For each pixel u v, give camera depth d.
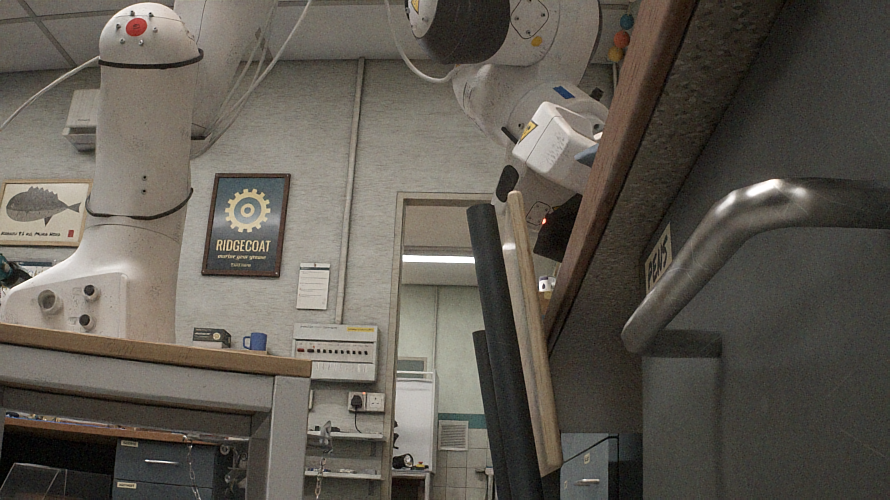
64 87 4.254
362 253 3.884
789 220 0.140
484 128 0.746
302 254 3.891
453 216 6.471
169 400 0.632
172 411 0.938
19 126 4.186
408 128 4.092
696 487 0.279
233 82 4.215
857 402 0.154
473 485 7.743
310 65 4.231
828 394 0.170
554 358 0.701
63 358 0.599
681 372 0.311
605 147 0.336
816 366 0.178
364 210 3.955
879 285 0.147
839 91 0.166
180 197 0.829
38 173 4.084
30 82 4.278
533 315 0.489
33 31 3.912
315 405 3.656
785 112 0.201
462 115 4.107
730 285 0.250
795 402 0.190
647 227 0.379
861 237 0.156
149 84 0.781
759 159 0.223
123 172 0.790
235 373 0.641
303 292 3.818
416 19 0.655
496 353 0.489
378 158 4.042
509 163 0.695
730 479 0.239
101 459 3.563
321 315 3.791
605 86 4.143
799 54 0.190
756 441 0.217
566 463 2.051
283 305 3.812
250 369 0.644
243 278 3.860
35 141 4.149
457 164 4.020
